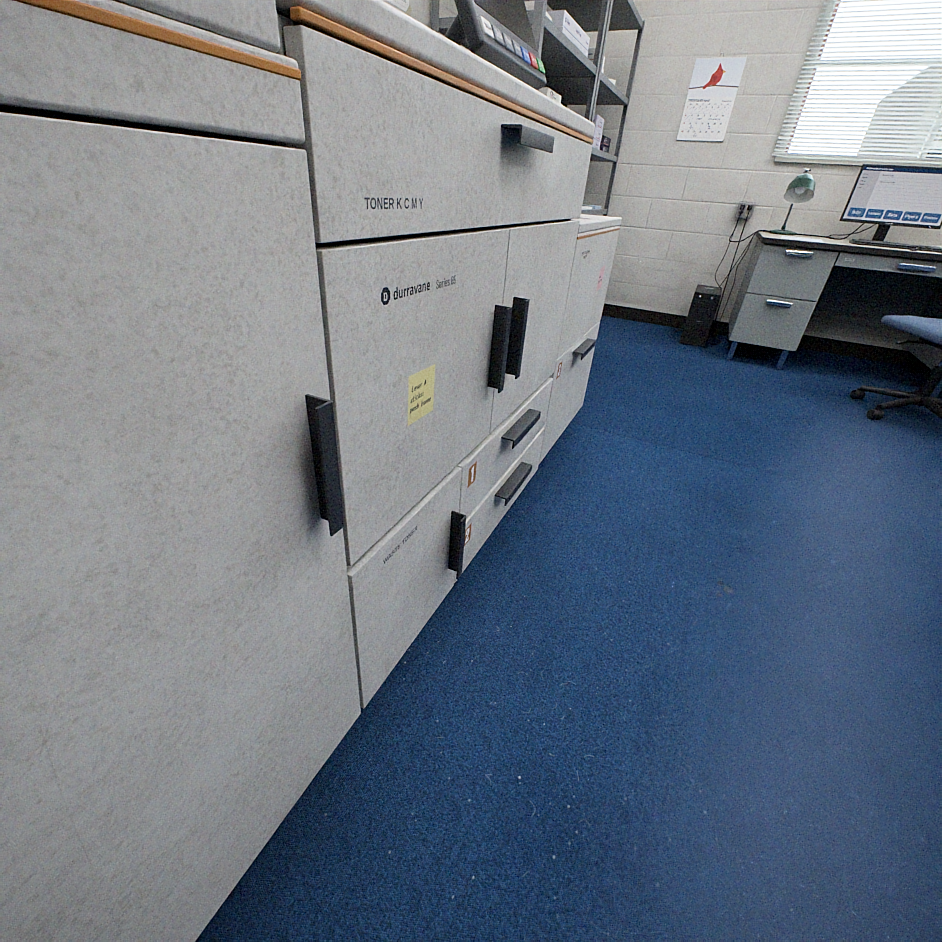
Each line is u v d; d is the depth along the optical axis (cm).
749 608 121.2
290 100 37.0
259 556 48.6
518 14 96.6
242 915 65.4
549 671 101.7
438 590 102.5
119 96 27.1
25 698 31.8
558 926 66.5
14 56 22.9
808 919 68.8
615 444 196.0
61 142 25.4
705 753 88.7
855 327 329.8
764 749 90.0
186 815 49.7
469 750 86.5
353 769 82.5
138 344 31.9
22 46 23.0
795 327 284.2
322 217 43.3
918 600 127.6
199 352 36.1
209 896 57.6
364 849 72.7
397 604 84.4
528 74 98.0
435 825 76.0
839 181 300.3
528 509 152.5
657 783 83.6
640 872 72.4
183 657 43.2
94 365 29.9
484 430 100.0
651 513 154.9
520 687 98.0
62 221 26.4
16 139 23.8
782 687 101.9
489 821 77.0
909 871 74.6
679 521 152.0
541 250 100.2
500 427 111.1
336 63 39.9
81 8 24.5
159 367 33.6
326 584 61.5
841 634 115.6
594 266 150.1
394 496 71.6
